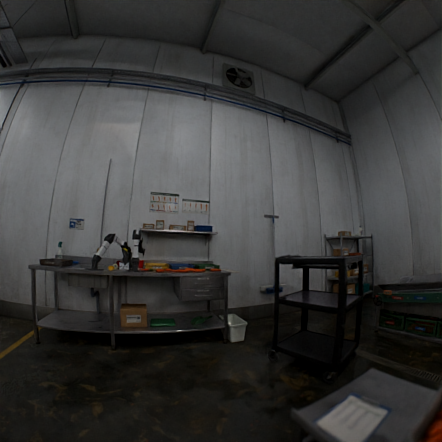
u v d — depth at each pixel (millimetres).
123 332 1812
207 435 793
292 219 3526
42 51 2363
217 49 3539
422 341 1369
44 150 2312
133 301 2484
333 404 638
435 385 720
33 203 2186
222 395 1193
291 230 3483
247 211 3241
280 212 3457
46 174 2296
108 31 2779
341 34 2723
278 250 3331
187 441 738
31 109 2265
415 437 249
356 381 765
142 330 1914
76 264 2195
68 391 952
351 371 1283
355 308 3049
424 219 2752
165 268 2210
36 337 1467
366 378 764
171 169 2930
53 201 2297
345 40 2837
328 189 3990
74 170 2450
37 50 2324
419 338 1433
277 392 1191
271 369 1535
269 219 3359
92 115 2622
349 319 2566
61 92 2470
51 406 749
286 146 3759
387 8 1798
